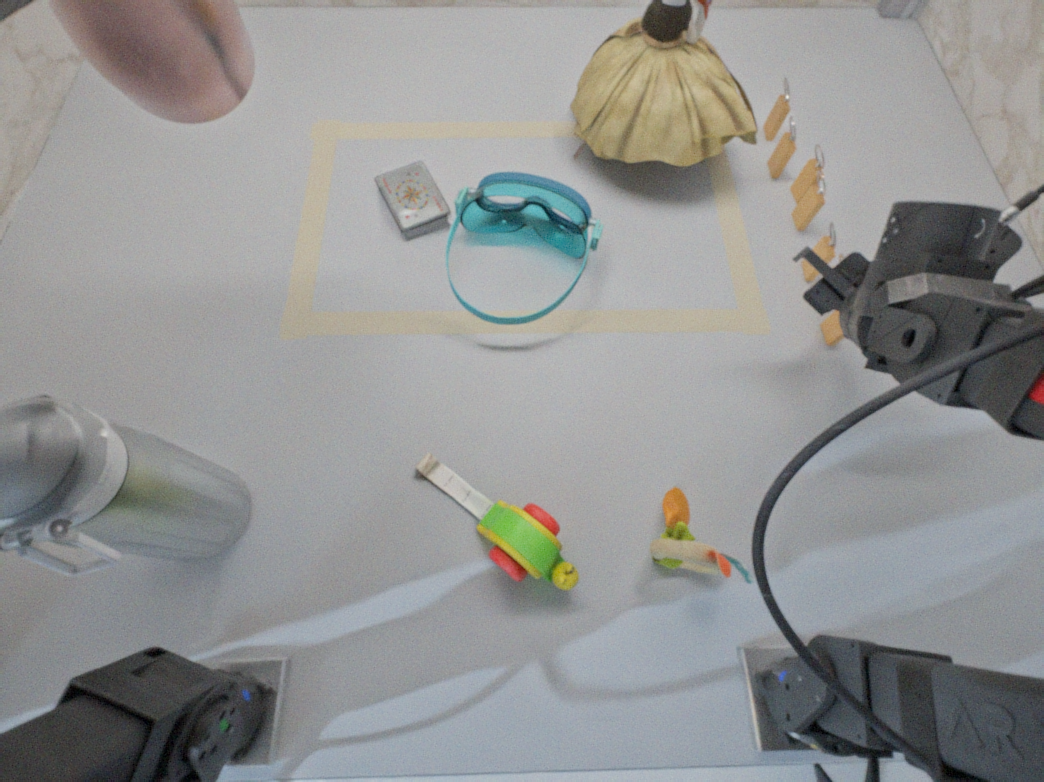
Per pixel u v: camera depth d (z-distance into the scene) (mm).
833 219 662
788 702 379
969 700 251
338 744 435
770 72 769
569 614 477
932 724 269
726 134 590
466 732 440
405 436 541
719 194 675
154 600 477
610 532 506
